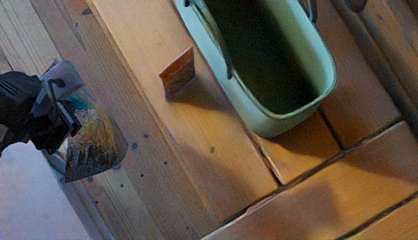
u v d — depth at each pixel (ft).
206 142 5.535
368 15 5.353
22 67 7.133
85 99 4.699
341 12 5.831
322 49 4.759
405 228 5.444
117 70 7.130
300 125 5.555
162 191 6.962
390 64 5.497
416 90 5.258
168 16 5.677
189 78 5.406
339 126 5.555
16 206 4.883
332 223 5.449
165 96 5.493
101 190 6.961
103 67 7.135
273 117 4.634
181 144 5.532
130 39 5.650
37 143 4.409
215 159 5.516
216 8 5.671
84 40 7.174
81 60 7.146
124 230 6.907
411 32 4.829
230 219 5.927
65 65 4.085
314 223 5.448
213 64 5.332
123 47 5.641
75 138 4.675
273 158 5.518
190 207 6.939
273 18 5.437
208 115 5.565
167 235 6.902
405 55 5.114
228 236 5.433
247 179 5.495
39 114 4.242
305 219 5.452
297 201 5.472
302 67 5.406
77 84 4.070
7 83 3.982
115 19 5.673
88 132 4.736
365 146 5.533
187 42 5.647
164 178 6.979
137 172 6.988
